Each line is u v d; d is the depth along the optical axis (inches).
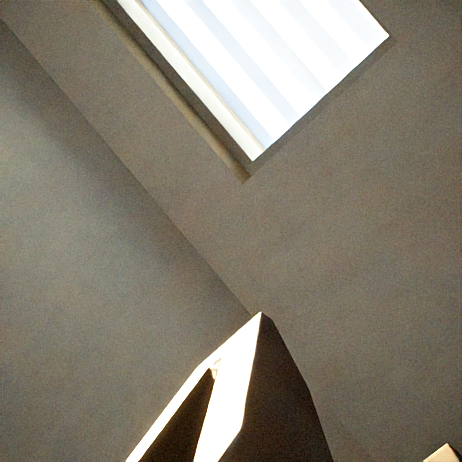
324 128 128.94
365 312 133.56
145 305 127.66
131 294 127.17
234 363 4.39
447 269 128.12
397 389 134.84
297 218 133.45
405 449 136.73
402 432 136.23
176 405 4.70
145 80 135.93
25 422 106.77
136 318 125.41
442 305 129.59
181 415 4.62
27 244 120.83
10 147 128.11
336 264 133.22
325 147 129.55
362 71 128.24
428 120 124.04
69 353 115.66
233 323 136.29
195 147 135.93
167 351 125.62
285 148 131.48
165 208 139.93
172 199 139.19
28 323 114.33
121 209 134.81
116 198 135.40
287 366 4.41
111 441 112.49
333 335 136.05
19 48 139.95
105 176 136.46
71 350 116.08
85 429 111.16
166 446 4.49
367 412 137.27
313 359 138.03
